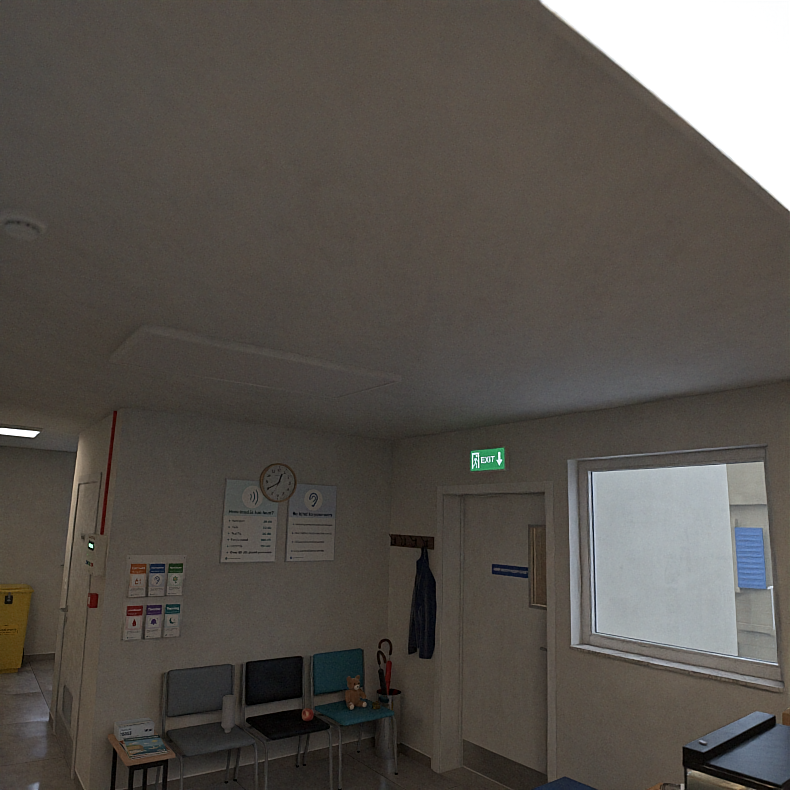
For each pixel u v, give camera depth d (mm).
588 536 3674
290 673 4284
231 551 4256
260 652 4281
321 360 2587
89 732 3616
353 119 1016
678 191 1201
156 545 3963
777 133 950
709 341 2195
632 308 1882
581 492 3756
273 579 4429
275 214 1353
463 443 4547
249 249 1537
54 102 973
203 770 3909
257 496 4439
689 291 1726
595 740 3292
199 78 920
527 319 2020
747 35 754
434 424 4342
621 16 739
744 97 872
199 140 1081
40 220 1365
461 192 1240
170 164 1158
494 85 922
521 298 1830
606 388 3027
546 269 1611
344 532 4857
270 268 1655
